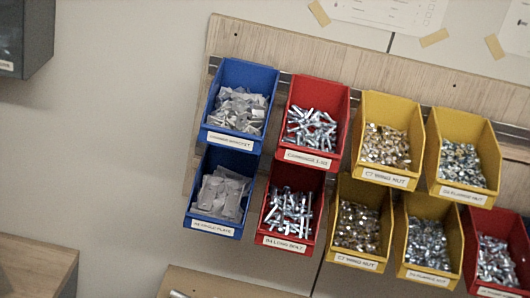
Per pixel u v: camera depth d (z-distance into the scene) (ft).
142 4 3.888
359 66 3.853
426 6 3.698
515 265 3.998
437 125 3.662
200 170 3.958
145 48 4.023
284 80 3.907
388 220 3.915
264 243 3.770
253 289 4.755
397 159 3.624
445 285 3.769
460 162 3.749
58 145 4.440
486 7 3.667
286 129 3.673
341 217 4.025
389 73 3.853
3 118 4.385
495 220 4.196
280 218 3.899
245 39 3.852
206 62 3.951
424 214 4.237
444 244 4.040
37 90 4.252
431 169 3.560
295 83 3.892
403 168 3.506
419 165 3.464
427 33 3.772
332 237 3.743
